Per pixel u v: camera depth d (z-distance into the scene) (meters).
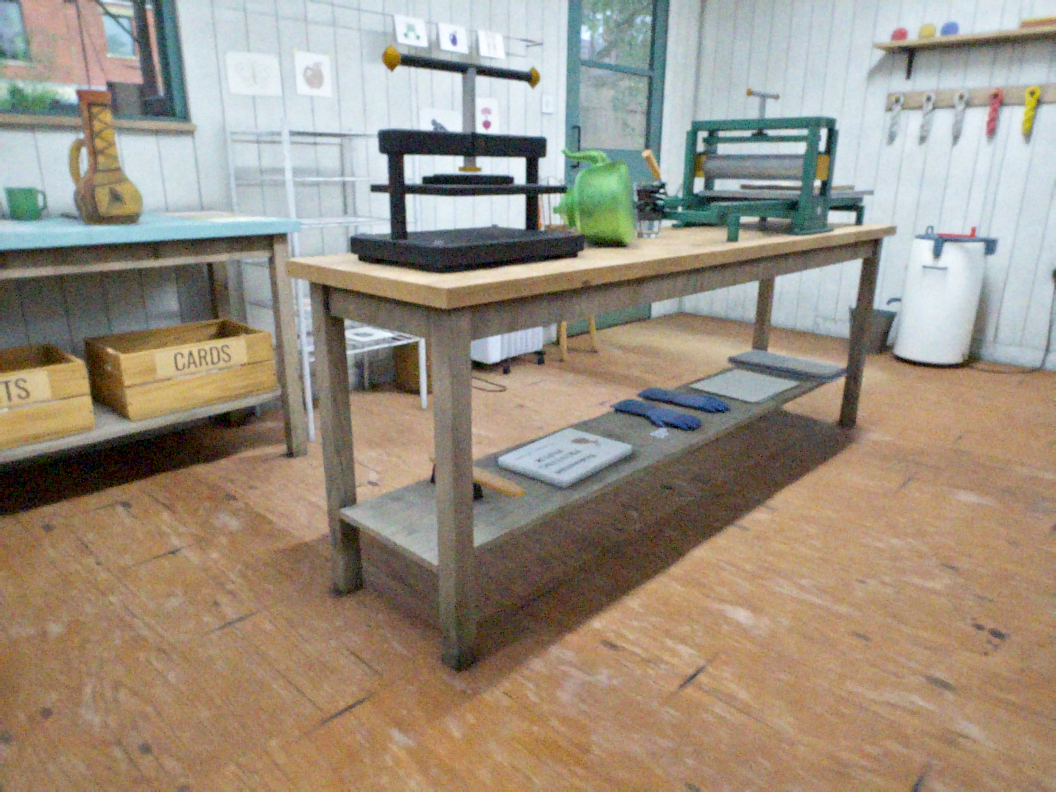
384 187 1.405
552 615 1.605
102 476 2.292
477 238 1.407
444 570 1.374
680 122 4.583
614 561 1.829
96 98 1.901
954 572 1.796
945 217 3.826
